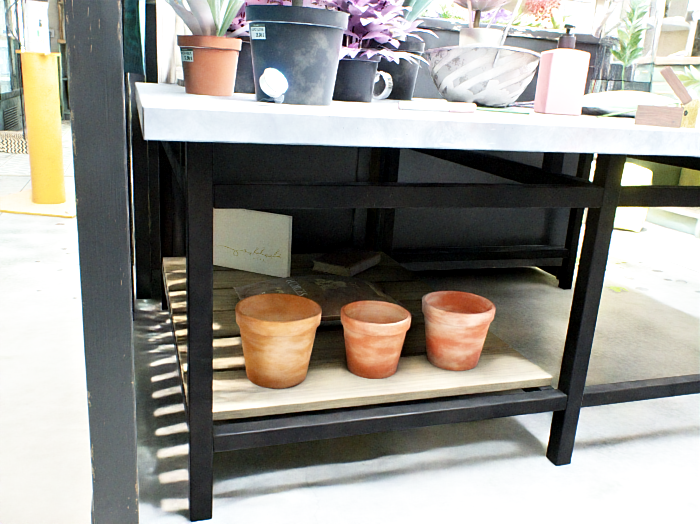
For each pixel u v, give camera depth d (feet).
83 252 2.578
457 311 4.242
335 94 4.362
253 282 5.421
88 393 2.751
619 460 4.143
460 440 4.255
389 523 3.414
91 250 2.585
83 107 2.426
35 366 4.894
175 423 4.237
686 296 7.691
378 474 3.831
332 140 2.833
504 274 8.110
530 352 5.755
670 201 3.706
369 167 6.795
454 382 3.837
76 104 2.416
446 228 7.244
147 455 3.870
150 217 6.263
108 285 2.646
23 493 3.462
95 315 2.664
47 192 10.122
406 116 2.983
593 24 26.204
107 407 2.795
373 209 7.113
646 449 4.293
